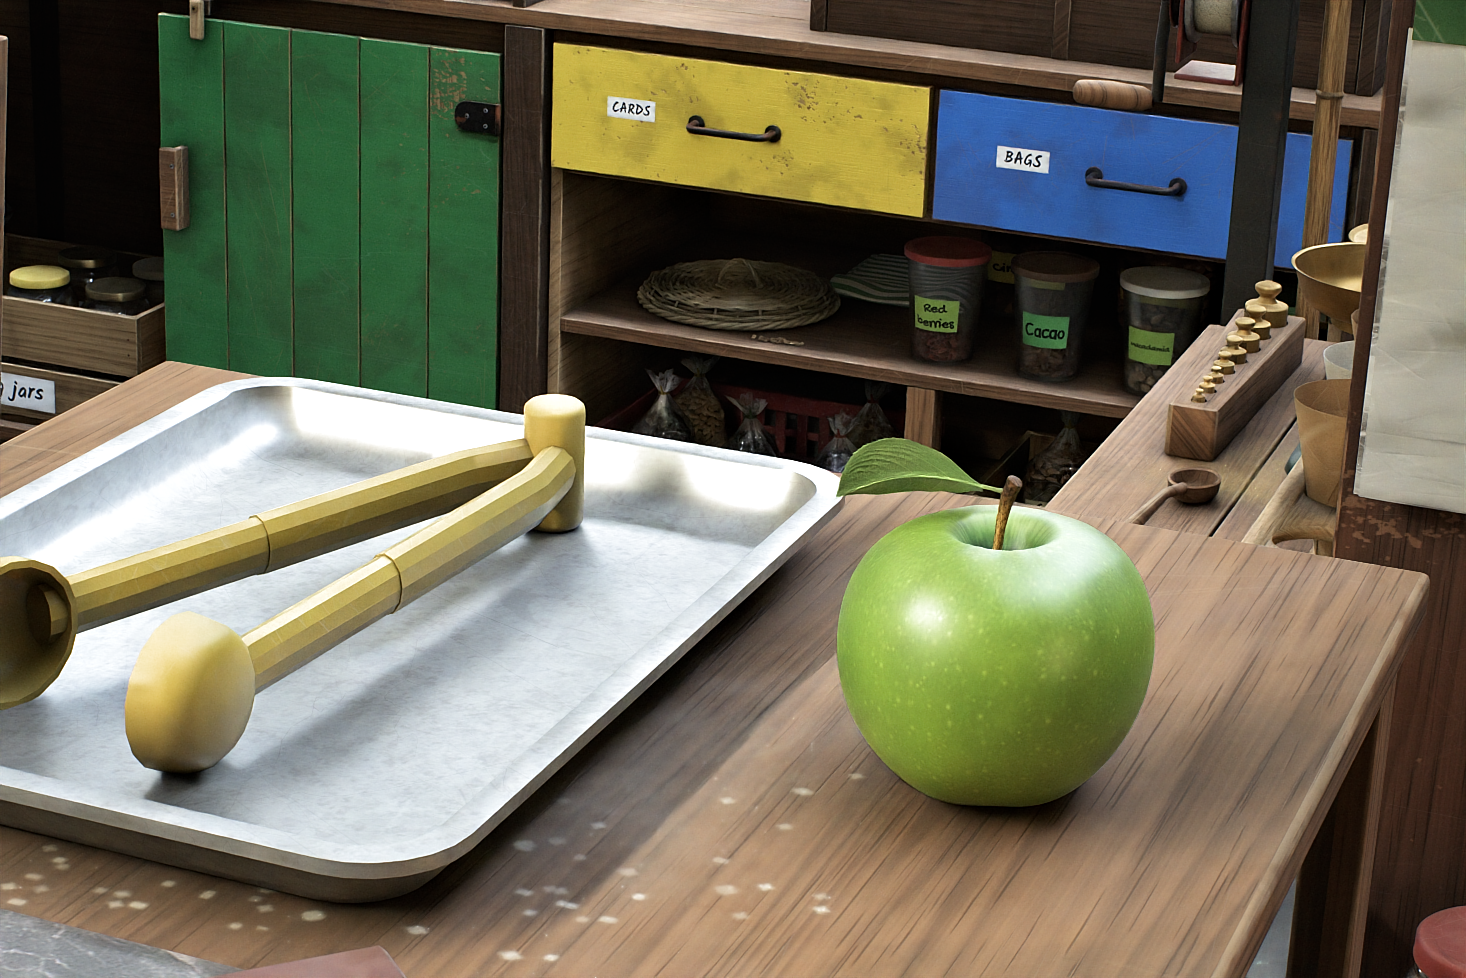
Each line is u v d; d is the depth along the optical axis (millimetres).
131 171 5116
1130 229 3877
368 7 4216
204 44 4309
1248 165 2868
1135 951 698
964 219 3958
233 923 694
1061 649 729
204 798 745
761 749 794
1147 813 766
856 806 764
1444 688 1468
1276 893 739
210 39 4303
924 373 4070
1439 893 1502
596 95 4104
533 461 901
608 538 923
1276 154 2855
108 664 820
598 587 885
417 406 978
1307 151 3759
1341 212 3766
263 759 768
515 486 881
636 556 910
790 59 4002
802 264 4552
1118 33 3877
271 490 951
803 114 3998
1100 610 735
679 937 696
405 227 4276
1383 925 1518
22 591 800
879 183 3988
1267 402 2700
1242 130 2859
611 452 954
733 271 4395
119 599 812
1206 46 3839
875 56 3931
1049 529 760
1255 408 2656
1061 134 3873
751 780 776
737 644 859
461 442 971
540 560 904
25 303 4594
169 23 4321
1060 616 730
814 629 872
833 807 763
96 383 4589
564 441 914
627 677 780
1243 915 716
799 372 4759
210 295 4435
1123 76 3833
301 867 682
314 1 4245
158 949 675
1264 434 2616
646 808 759
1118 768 791
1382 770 944
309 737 781
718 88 4033
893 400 4642
